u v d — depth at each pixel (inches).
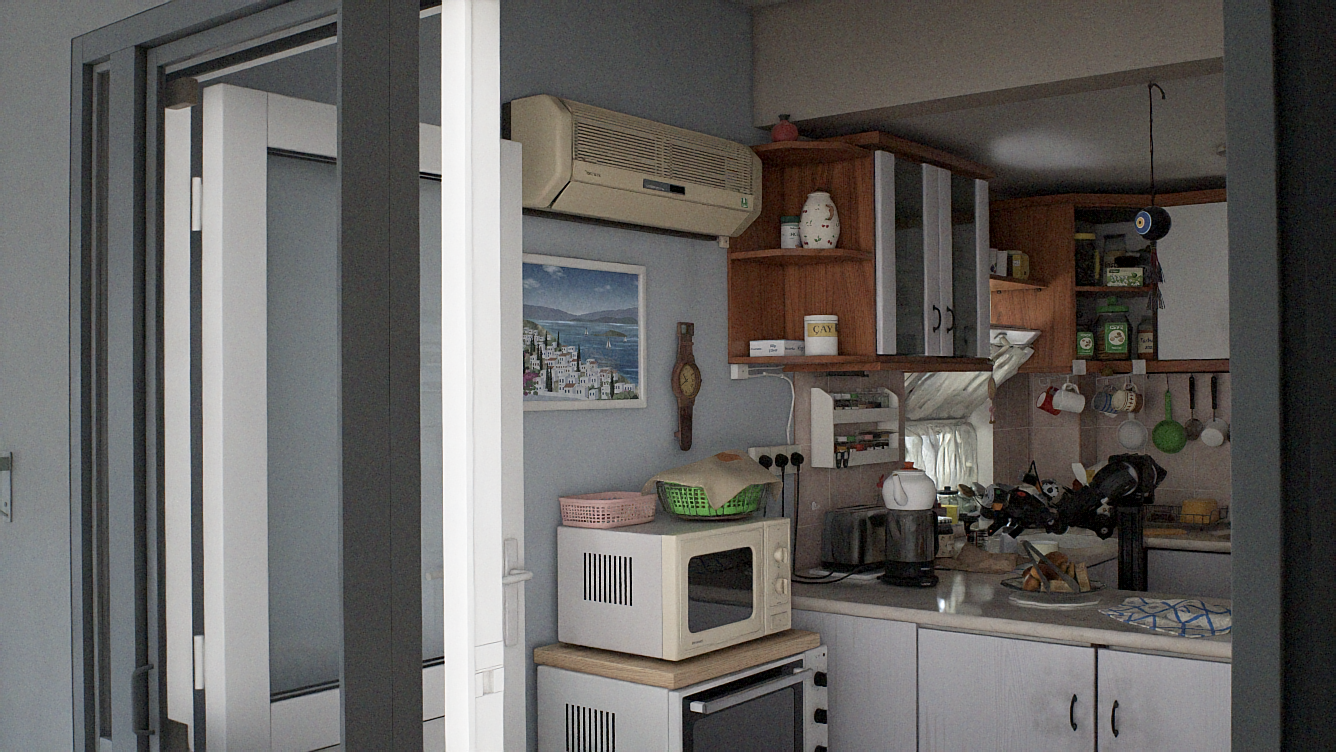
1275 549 33.63
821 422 154.25
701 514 116.85
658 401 131.84
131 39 74.58
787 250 137.07
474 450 64.37
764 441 147.17
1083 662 114.50
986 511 158.66
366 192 58.64
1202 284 186.33
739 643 116.52
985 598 130.95
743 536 114.75
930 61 132.45
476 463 64.47
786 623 119.89
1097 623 116.40
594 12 124.67
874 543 147.94
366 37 58.71
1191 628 112.20
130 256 74.38
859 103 137.70
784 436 150.52
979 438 198.60
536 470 117.51
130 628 74.27
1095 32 121.56
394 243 59.91
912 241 156.38
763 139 147.84
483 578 64.74
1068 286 189.21
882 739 127.22
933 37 132.24
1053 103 136.75
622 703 107.44
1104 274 192.92
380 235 59.26
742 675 110.96
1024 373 207.35
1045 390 206.99
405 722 60.02
